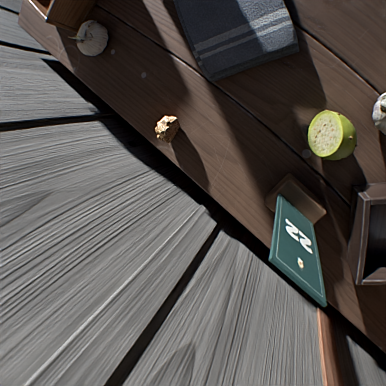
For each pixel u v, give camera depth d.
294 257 0.181
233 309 0.276
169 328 0.207
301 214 0.285
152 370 0.166
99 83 0.386
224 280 0.308
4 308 0.135
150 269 0.242
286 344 0.277
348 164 0.284
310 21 0.247
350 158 0.280
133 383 0.150
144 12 0.317
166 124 0.330
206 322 0.238
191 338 0.212
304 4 0.243
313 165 0.302
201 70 0.318
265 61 0.278
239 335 0.248
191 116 0.345
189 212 0.379
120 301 0.193
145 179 0.371
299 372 0.250
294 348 0.279
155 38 0.325
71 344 0.141
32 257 0.175
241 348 0.234
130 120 0.385
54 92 0.388
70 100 0.403
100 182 0.301
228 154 0.342
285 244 0.189
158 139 0.376
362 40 0.233
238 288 0.312
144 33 0.329
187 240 0.315
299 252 0.194
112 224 0.263
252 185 0.343
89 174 0.298
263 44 0.259
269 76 0.288
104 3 0.335
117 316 0.181
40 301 0.154
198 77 0.323
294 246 0.197
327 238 0.323
